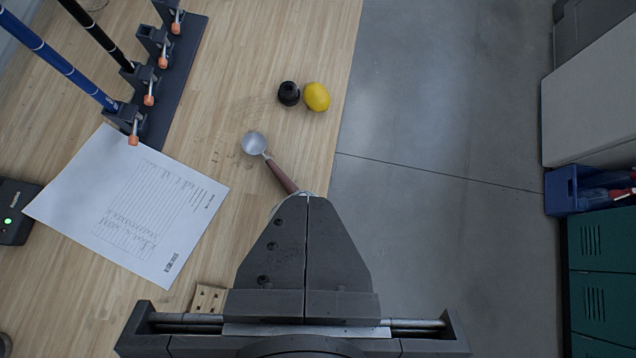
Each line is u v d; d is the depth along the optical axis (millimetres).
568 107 1499
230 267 541
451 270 1462
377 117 1644
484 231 1527
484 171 1613
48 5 648
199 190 571
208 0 685
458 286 1445
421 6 1868
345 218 1486
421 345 128
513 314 1432
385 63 1738
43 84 601
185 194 567
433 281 1442
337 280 149
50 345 488
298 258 157
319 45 678
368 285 149
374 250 1457
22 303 500
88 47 630
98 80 613
